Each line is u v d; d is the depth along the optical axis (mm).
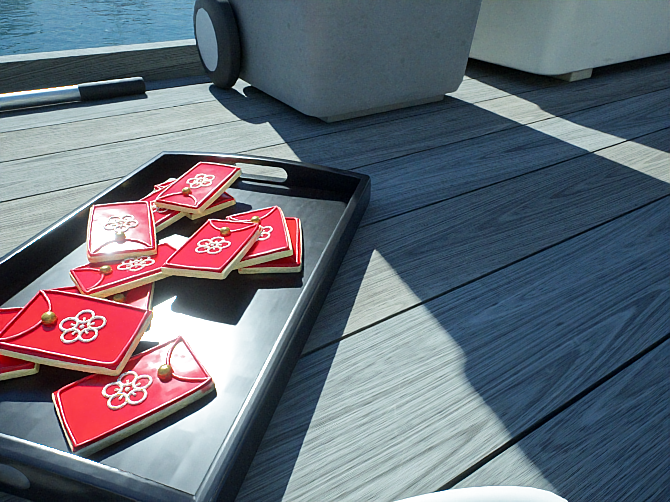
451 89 986
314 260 491
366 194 589
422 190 658
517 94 1058
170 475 296
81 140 807
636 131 861
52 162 730
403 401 360
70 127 860
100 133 836
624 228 576
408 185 671
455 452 325
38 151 766
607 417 350
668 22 1201
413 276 492
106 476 264
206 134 836
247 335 399
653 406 359
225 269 425
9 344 352
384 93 894
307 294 407
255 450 315
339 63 808
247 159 632
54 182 672
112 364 348
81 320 377
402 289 474
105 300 392
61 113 926
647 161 747
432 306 453
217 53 994
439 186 669
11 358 360
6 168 710
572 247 540
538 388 372
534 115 935
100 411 326
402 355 400
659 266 510
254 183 642
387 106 944
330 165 728
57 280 460
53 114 921
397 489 303
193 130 853
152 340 393
